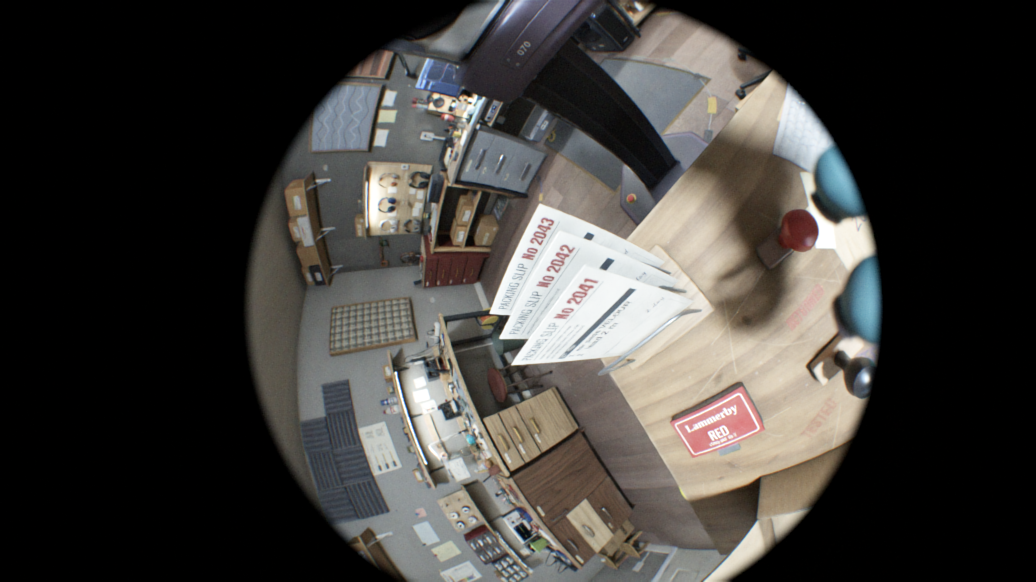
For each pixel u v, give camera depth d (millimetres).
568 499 1054
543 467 1157
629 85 795
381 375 1336
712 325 172
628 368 253
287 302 715
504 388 1471
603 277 102
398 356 1542
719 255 158
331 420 785
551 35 83
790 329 110
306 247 852
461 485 1128
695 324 176
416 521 731
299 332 879
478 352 2089
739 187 126
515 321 150
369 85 399
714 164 137
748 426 128
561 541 792
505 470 1015
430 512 854
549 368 1790
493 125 1363
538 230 121
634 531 1215
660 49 515
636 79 743
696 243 173
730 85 389
